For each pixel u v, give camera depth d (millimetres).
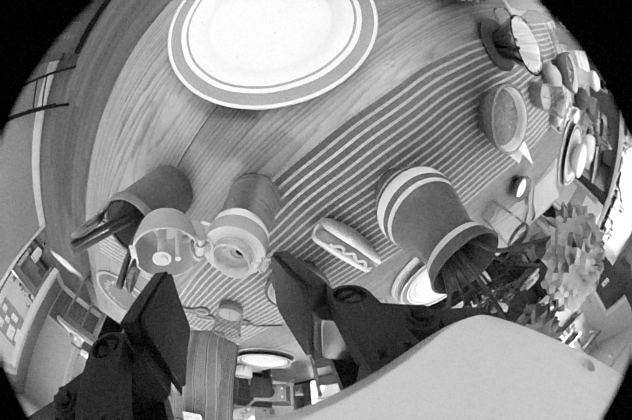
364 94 194
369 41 123
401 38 130
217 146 222
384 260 405
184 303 456
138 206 148
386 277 451
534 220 375
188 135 202
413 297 495
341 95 195
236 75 144
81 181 648
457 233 140
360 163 261
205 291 424
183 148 212
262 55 138
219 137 214
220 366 490
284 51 138
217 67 132
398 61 157
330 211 313
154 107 157
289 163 255
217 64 130
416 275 420
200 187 258
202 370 460
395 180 211
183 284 405
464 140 230
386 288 483
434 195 176
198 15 70
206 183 256
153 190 175
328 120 218
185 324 66
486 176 274
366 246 325
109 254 277
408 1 78
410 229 194
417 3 77
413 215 188
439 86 173
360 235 324
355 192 293
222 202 282
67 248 965
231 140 221
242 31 109
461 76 153
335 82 161
